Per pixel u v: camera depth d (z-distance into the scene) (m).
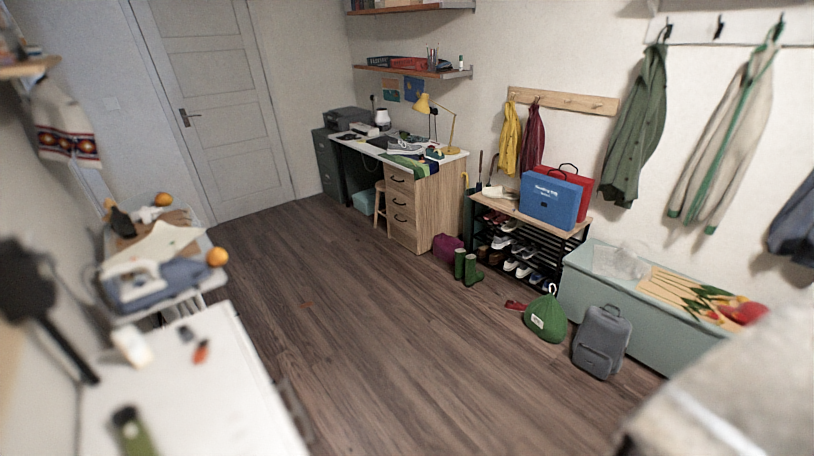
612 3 1.629
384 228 3.148
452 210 2.788
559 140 2.084
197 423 0.757
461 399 1.692
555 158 2.148
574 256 1.931
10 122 1.256
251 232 3.161
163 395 0.818
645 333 1.712
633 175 1.687
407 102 3.078
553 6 1.838
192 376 0.861
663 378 1.756
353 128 3.238
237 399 0.803
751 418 0.619
